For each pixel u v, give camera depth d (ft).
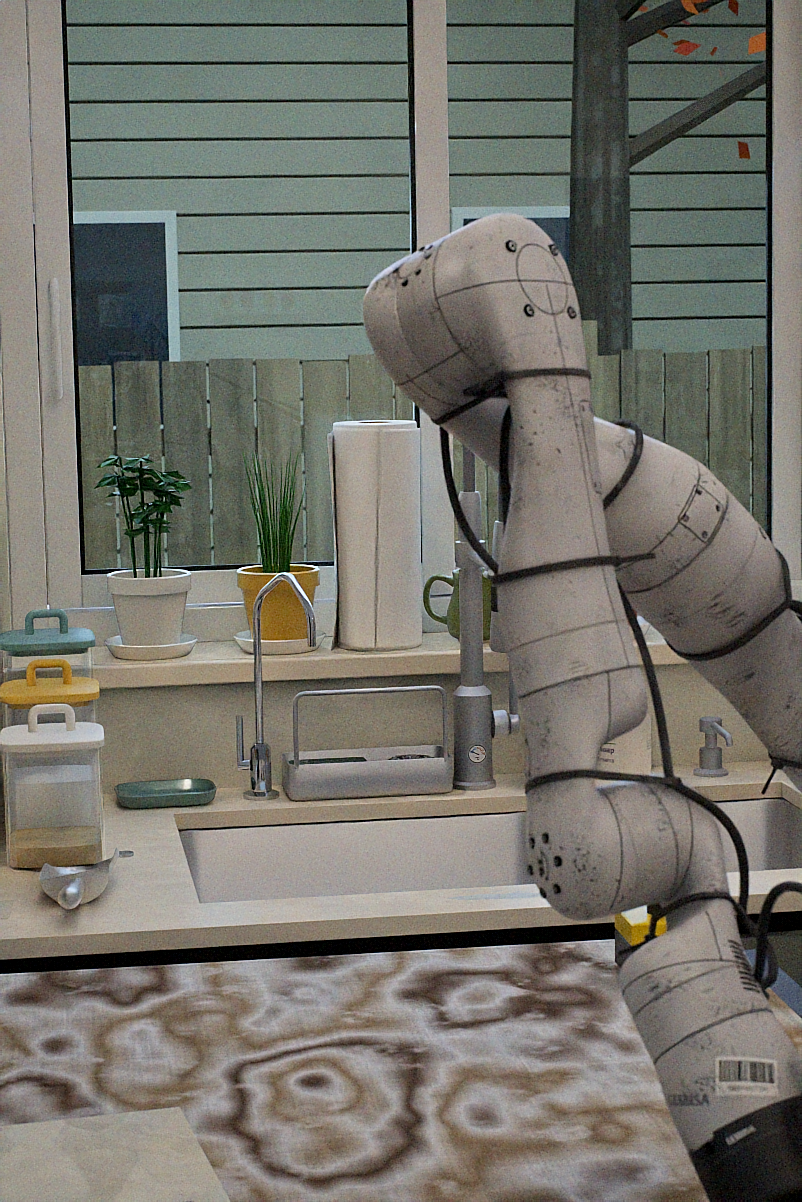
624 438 4.595
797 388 10.269
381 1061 6.103
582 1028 6.349
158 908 7.559
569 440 4.234
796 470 10.314
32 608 9.695
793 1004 6.560
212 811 8.988
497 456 4.493
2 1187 5.270
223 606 9.827
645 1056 6.105
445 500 9.958
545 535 4.201
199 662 9.281
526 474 4.206
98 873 7.599
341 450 9.431
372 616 9.448
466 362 4.280
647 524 4.527
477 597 9.236
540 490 4.202
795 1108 3.865
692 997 4.001
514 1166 5.348
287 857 9.055
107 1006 6.622
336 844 9.081
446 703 9.170
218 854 9.009
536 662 4.201
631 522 4.527
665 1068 4.014
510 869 9.205
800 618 5.066
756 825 9.351
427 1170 5.333
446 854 9.156
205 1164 5.391
